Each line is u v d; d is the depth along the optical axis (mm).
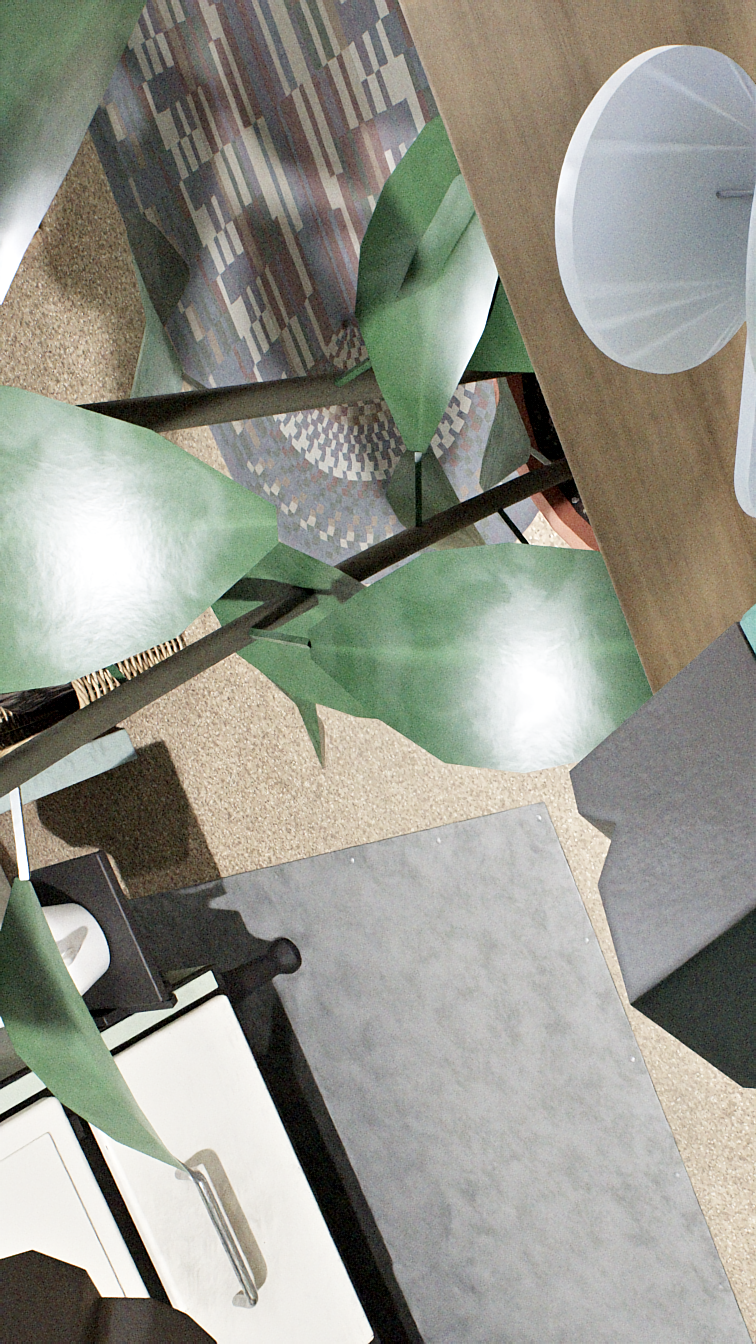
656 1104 1429
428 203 619
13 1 515
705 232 206
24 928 506
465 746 535
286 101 1252
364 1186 1826
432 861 1507
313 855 1639
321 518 1418
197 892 1818
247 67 1264
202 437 1492
